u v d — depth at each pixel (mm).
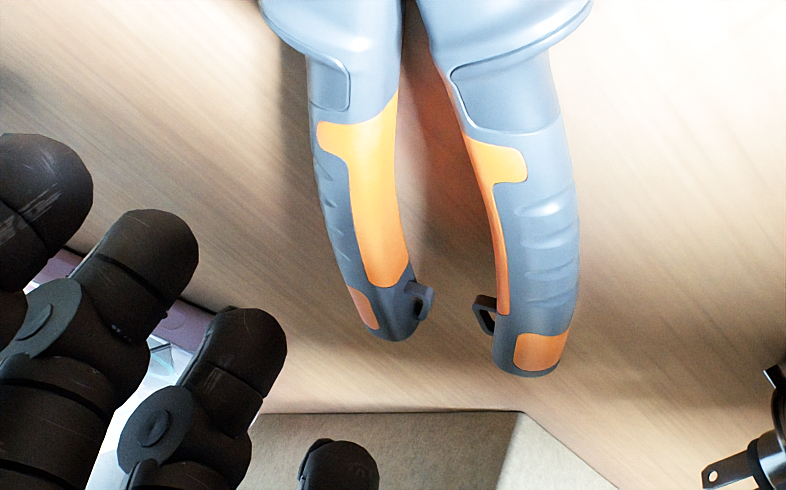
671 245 165
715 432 235
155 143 220
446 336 254
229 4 156
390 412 353
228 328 176
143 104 204
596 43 127
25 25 193
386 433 342
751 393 206
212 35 166
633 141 143
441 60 116
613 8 120
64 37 191
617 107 137
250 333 176
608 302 195
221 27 163
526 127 124
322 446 181
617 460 289
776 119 126
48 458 130
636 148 144
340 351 308
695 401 222
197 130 204
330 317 281
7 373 137
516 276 154
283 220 229
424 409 329
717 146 136
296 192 211
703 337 191
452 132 162
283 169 203
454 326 245
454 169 173
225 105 188
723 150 136
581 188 161
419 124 164
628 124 140
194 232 264
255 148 200
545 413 277
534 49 107
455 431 305
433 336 258
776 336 178
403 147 174
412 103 159
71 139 240
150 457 158
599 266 183
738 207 147
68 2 177
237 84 178
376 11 117
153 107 203
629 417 251
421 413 332
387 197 165
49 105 226
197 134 206
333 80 131
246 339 175
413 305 198
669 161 144
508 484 268
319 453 176
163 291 163
